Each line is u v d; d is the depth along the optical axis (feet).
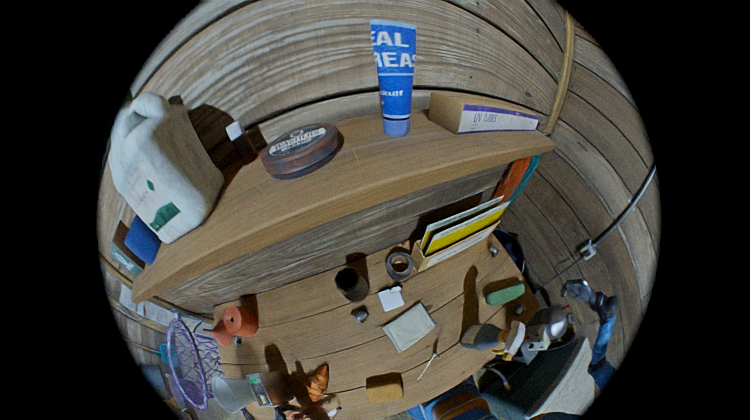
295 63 0.402
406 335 1.346
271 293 1.660
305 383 0.930
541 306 2.218
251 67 0.315
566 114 1.049
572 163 1.359
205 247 0.294
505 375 1.895
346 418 0.774
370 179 0.402
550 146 0.712
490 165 0.540
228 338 1.146
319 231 1.293
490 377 2.330
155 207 0.169
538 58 0.475
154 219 0.181
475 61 0.587
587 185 1.151
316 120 0.657
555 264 2.174
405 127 0.520
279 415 0.444
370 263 1.904
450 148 0.495
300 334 1.385
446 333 1.355
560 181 1.753
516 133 0.678
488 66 0.620
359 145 0.517
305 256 1.478
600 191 0.876
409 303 1.596
